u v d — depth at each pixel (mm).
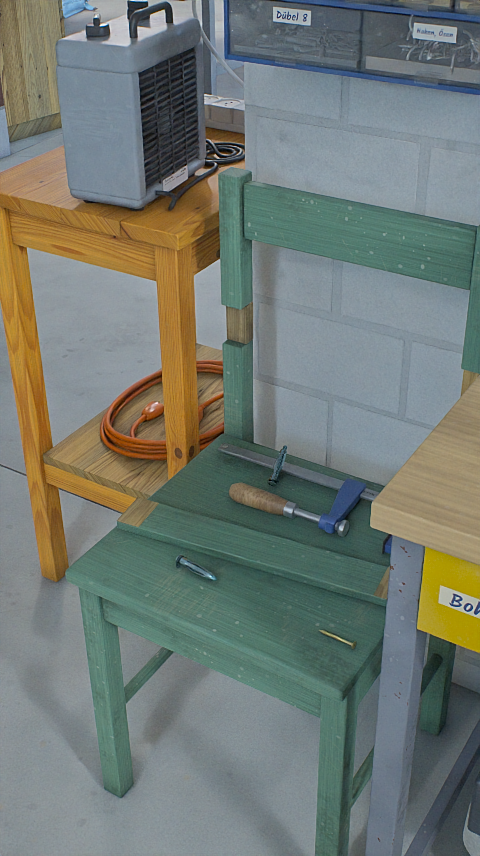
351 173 1449
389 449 1643
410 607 1025
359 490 1479
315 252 1402
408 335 1526
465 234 1273
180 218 1496
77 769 1667
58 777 1654
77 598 2004
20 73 4260
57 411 2574
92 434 1938
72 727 1739
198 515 1443
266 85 1455
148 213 1514
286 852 1537
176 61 1496
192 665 1853
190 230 1468
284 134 1477
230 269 1484
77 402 2609
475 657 1754
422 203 1414
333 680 1202
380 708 1119
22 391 1816
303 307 1604
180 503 1489
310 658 1232
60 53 1424
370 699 1782
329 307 1576
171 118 1518
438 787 1630
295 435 1735
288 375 1683
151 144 1485
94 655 1465
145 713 1762
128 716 1757
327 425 1689
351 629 1271
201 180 1627
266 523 1448
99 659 1463
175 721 1747
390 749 1142
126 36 1429
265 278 1615
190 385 1619
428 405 1564
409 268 1336
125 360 2786
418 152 1382
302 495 1501
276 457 1582
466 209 1383
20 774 1660
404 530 955
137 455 1855
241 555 1370
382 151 1408
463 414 1085
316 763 1671
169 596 1325
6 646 1899
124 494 1813
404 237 1319
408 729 1123
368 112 1393
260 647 1248
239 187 1411
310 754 1686
